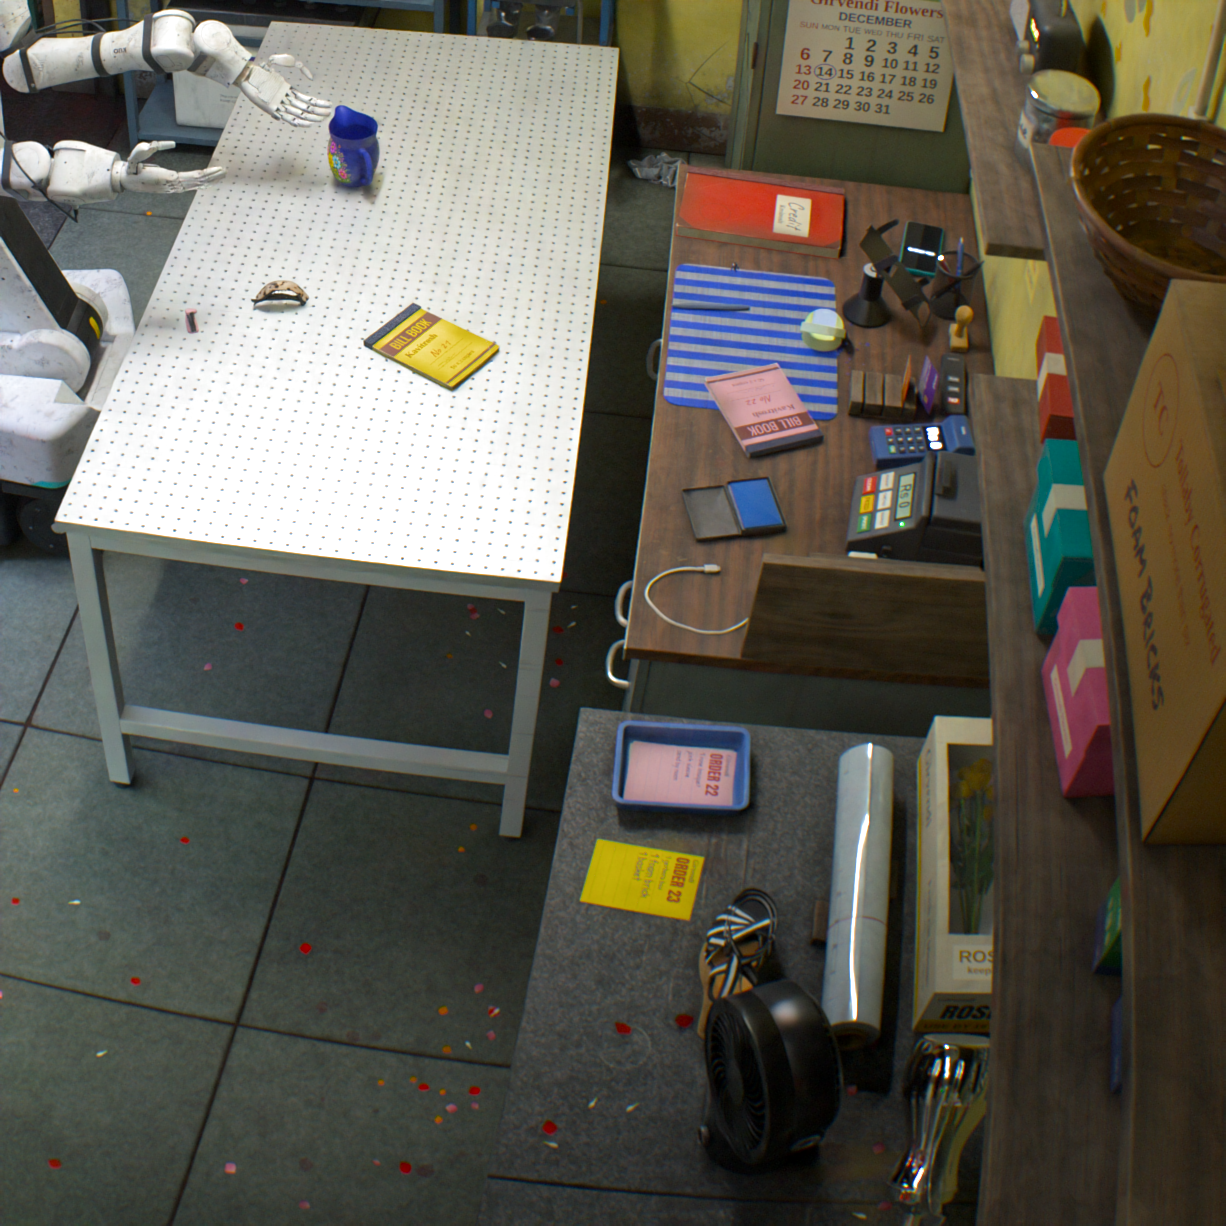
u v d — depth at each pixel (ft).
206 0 15.242
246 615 11.332
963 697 7.510
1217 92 5.500
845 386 9.131
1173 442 3.413
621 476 12.197
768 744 7.040
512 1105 5.700
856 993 5.663
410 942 9.130
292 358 9.796
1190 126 4.708
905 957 6.022
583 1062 5.829
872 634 7.354
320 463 9.079
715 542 8.260
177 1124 8.196
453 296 10.178
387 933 9.194
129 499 8.926
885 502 8.109
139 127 15.860
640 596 8.010
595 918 6.391
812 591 7.291
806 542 8.200
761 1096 5.315
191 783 10.190
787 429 8.836
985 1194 3.261
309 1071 8.448
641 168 15.213
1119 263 4.340
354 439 9.218
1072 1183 3.220
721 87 15.118
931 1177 4.783
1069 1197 3.187
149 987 8.962
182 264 10.571
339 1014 8.753
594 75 12.142
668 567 8.150
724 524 8.339
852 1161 5.274
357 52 12.549
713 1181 5.305
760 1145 4.865
